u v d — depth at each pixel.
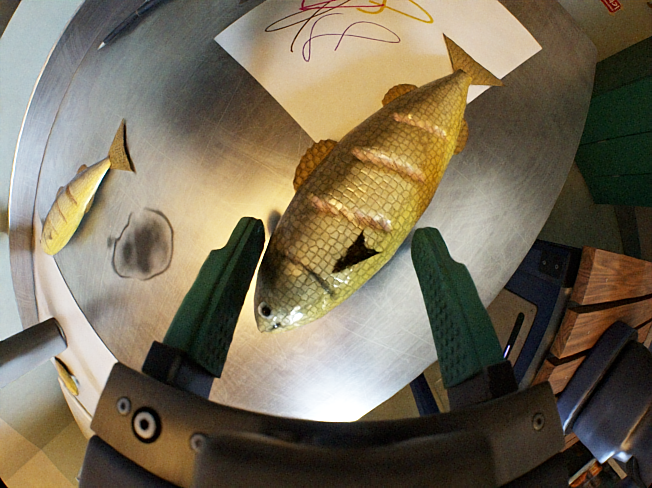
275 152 0.121
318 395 0.142
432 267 0.084
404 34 0.103
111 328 0.157
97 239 0.143
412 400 1.082
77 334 0.173
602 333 0.125
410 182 0.091
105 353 0.166
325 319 0.132
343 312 0.131
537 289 0.226
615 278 0.115
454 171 0.115
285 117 0.118
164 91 0.120
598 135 0.511
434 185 0.098
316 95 0.115
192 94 0.119
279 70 0.113
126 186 0.132
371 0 0.100
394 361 0.133
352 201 0.091
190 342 0.051
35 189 0.149
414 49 0.105
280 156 0.121
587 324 0.126
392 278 0.126
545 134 0.103
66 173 0.139
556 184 0.107
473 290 0.069
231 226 0.129
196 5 0.106
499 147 0.109
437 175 0.097
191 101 0.120
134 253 0.139
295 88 0.115
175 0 0.105
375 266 0.098
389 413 1.108
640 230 0.539
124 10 0.105
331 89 0.113
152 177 0.129
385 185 0.090
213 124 0.121
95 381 0.189
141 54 0.116
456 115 0.096
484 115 0.107
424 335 0.129
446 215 0.119
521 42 0.091
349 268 0.093
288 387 0.143
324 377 0.139
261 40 0.111
